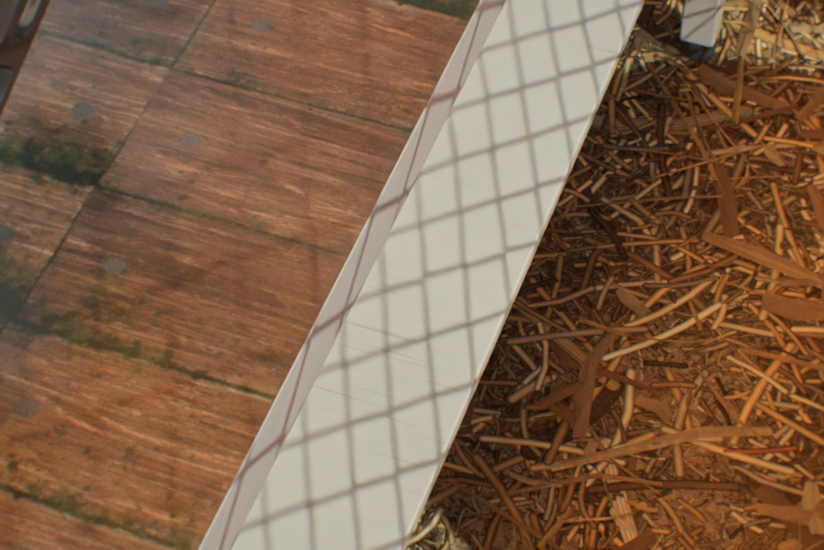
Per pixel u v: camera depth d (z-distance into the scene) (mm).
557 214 1866
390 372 1452
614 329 1773
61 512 780
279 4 967
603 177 1896
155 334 837
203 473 793
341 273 862
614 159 1912
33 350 830
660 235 1851
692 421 1717
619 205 1874
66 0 966
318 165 899
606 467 1685
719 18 1970
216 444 802
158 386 819
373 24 958
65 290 851
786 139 1932
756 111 1956
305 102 924
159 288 853
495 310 1490
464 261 1520
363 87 931
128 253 865
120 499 784
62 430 805
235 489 796
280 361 829
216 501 784
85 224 875
